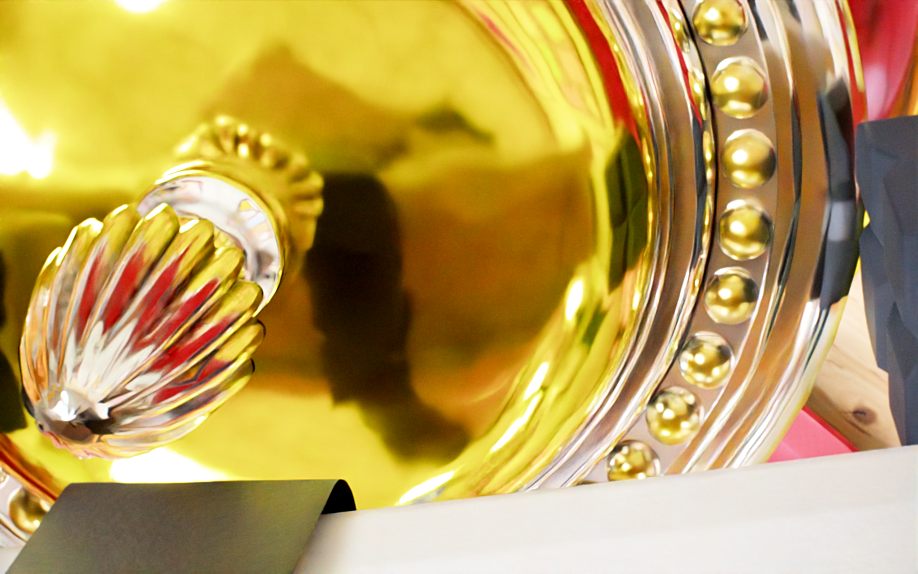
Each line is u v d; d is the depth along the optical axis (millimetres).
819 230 160
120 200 147
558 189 146
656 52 152
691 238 156
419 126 144
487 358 149
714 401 163
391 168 145
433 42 143
